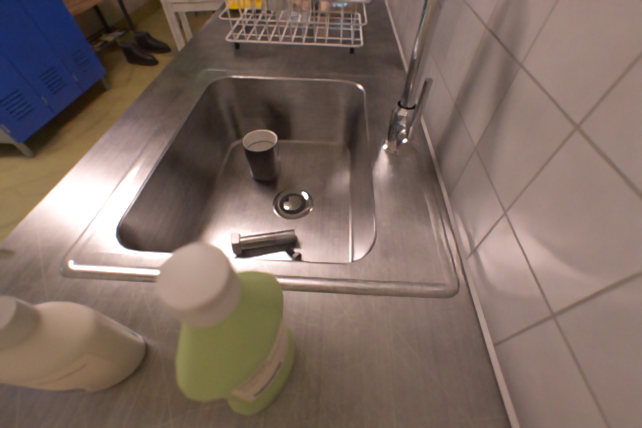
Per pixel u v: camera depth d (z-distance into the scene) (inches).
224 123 27.82
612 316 6.80
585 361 7.42
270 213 24.08
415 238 14.78
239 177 26.72
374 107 22.75
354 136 27.69
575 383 7.69
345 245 22.26
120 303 12.26
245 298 5.50
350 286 12.93
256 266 13.50
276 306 6.61
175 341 11.35
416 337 11.71
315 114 28.01
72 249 13.72
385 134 20.47
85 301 12.28
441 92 18.21
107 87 90.44
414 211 15.95
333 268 13.56
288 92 26.49
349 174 27.35
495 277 11.40
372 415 9.98
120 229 14.89
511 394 10.14
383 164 18.40
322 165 28.09
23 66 65.56
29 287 12.63
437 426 9.84
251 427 9.68
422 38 13.92
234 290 4.79
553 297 8.48
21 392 10.21
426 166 18.31
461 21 15.76
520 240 10.04
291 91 26.41
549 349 8.55
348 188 26.19
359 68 27.34
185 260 4.57
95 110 83.38
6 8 62.22
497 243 11.39
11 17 63.15
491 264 11.73
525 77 10.23
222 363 5.41
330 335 11.68
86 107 84.21
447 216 15.90
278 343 7.83
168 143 19.24
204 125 24.08
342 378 10.69
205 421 9.75
